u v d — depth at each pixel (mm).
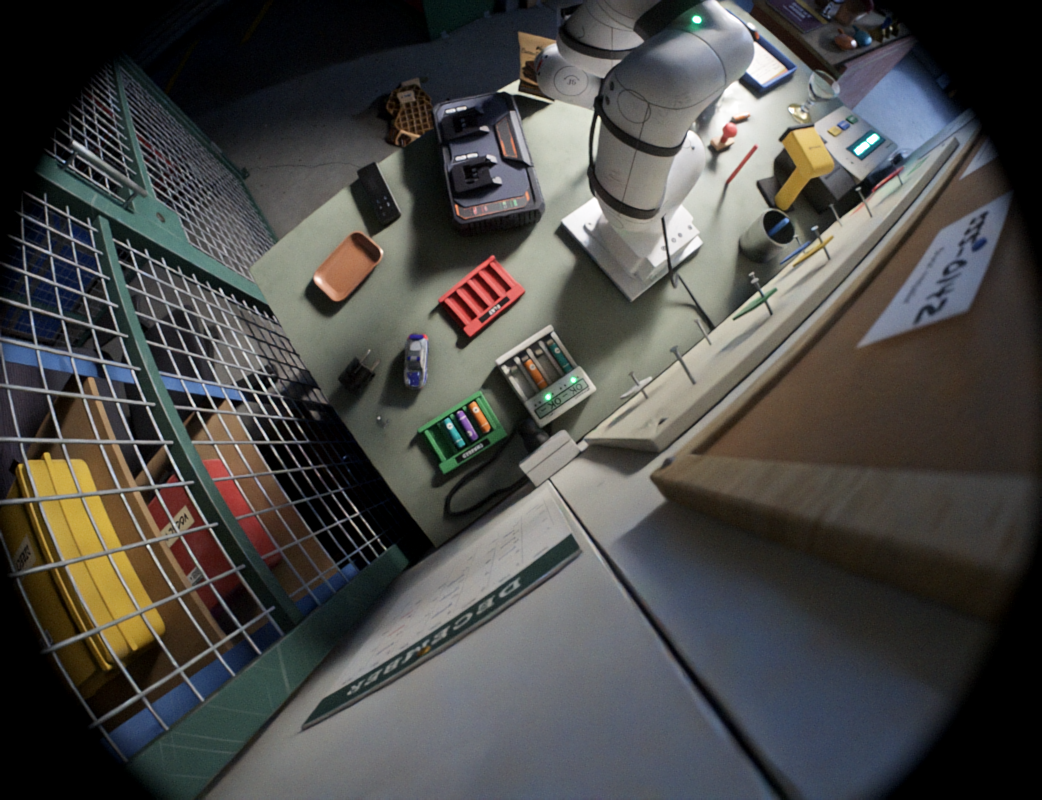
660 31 315
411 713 172
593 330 780
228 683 256
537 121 807
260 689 280
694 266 789
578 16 380
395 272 786
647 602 141
